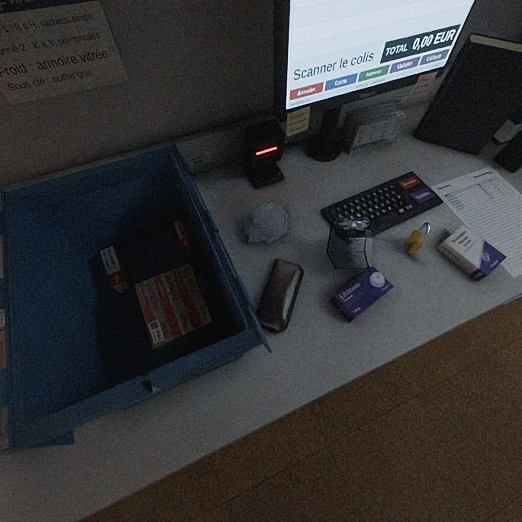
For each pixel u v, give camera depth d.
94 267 0.618
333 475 1.202
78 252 0.597
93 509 0.430
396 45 0.516
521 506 1.159
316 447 1.248
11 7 0.401
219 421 0.487
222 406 0.498
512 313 1.546
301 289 0.603
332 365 0.531
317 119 0.783
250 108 0.696
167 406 0.497
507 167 0.768
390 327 0.566
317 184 0.744
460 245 0.622
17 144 0.551
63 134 0.570
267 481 1.190
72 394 0.399
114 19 0.460
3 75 0.457
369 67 0.528
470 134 0.762
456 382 1.379
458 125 0.756
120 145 0.638
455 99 0.711
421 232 0.675
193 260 0.566
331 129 0.724
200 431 0.480
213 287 0.598
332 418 1.302
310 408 1.320
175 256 0.633
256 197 0.721
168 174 0.542
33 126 0.537
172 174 0.545
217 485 1.182
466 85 0.678
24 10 0.409
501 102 0.677
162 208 0.603
